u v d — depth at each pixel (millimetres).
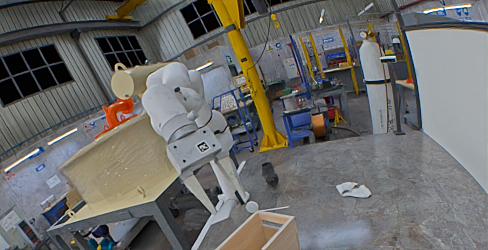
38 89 5686
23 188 5628
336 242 623
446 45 307
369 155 899
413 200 582
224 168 455
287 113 3336
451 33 228
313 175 969
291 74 8203
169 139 448
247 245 650
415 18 915
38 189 6015
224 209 430
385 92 1239
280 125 5272
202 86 761
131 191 1890
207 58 6522
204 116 831
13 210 4136
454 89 414
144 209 1667
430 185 583
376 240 555
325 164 1002
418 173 656
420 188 600
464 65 270
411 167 699
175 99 432
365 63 1194
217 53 6284
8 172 5223
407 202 590
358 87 5284
